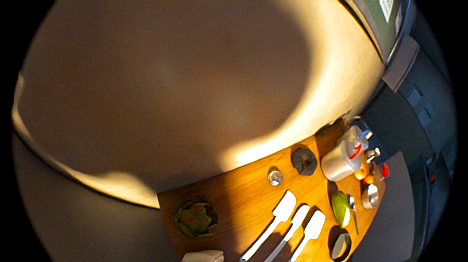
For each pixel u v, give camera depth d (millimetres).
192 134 178
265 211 325
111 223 171
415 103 690
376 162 1405
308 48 128
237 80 135
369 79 340
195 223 212
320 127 488
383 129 1672
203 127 176
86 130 81
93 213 128
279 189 368
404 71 241
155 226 399
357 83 302
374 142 1713
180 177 284
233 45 99
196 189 341
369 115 1996
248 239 273
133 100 96
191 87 118
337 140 525
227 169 373
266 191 361
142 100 102
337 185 385
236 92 149
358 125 1145
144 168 191
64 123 54
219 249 248
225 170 373
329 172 379
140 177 209
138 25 52
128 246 178
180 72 100
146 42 65
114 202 228
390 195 504
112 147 121
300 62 145
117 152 132
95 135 94
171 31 68
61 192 61
